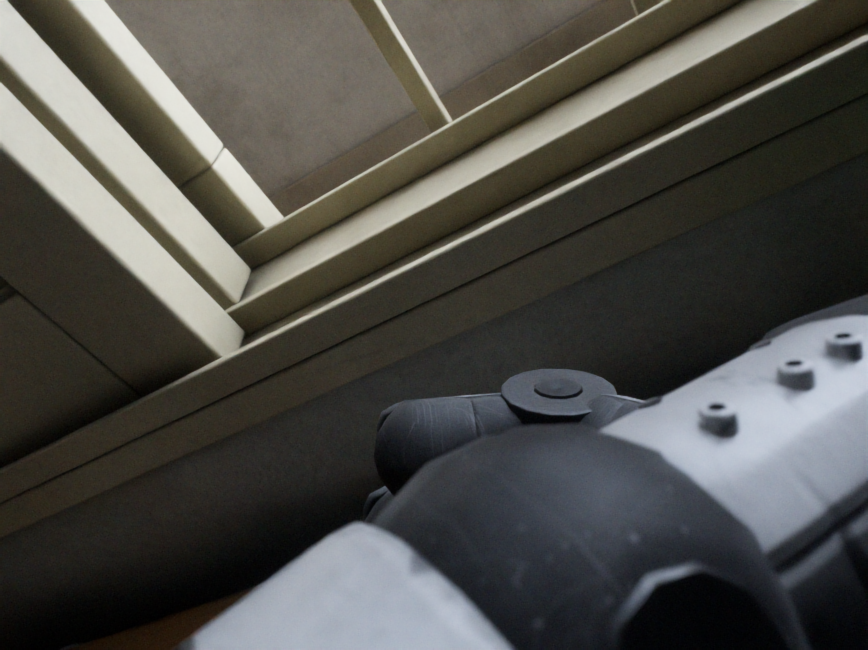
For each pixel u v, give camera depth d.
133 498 0.314
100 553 0.344
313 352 0.249
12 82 0.253
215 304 0.276
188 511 0.319
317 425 0.280
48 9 0.280
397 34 0.292
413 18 1.903
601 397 0.113
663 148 0.196
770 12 0.247
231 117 2.099
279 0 1.884
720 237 0.218
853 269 0.224
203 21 1.925
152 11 1.913
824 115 0.189
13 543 0.341
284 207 2.277
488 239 0.217
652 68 0.266
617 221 0.211
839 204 0.210
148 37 1.957
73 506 0.320
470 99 2.028
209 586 0.360
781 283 0.229
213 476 0.302
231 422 0.274
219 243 0.322
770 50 0.214
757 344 0.063
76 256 0.238
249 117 2.097
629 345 0.248
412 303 0.234
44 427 0.295
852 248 0.219
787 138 0.193
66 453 0.290
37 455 0.291
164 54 1.986
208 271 0.306
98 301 0.250
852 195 0.208
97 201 0.241
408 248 0.264
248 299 0.284
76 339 0.262
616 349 0.249
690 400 0.053
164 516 0.322
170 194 0.304
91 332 0.260
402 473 0.112
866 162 0.201
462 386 0.263
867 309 0.067
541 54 1.941
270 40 1.952
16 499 0.311
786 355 0.057
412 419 0.114
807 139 0.193
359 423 0.278
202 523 0.325
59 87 0.268
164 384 0.276
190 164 0.322
